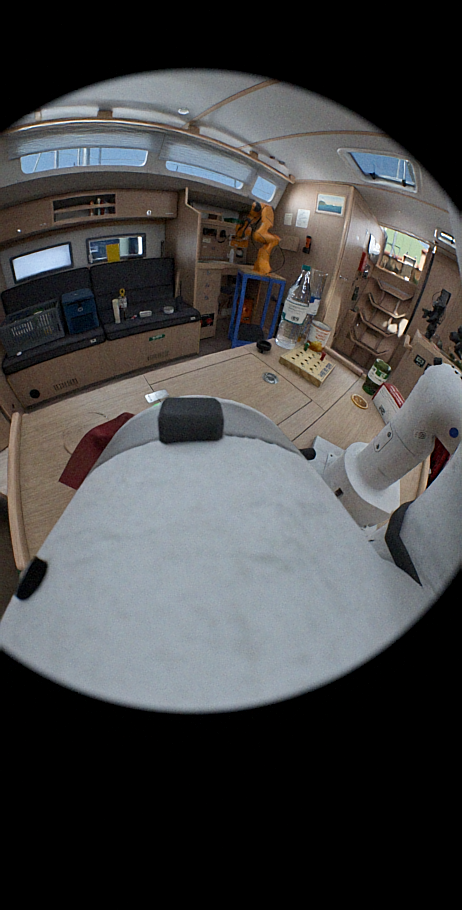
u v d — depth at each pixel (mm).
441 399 103
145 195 1169
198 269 1614
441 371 107
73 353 1284
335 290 1566
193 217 1270
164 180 1006
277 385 523
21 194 583
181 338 1749
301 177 1033
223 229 1860
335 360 671
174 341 1729
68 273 1312
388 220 1008
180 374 535
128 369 1647
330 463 318
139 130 520
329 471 284
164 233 1716
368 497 196
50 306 1299
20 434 345
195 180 1053
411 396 151
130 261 1549
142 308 1654
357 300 2086
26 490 258
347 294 1777
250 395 487
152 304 1746
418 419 133
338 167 611
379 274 1794
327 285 1535
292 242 1557
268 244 1364
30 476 280
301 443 381
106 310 1652
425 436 124
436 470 393
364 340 2023
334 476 259
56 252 1279
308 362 587
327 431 405
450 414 91
